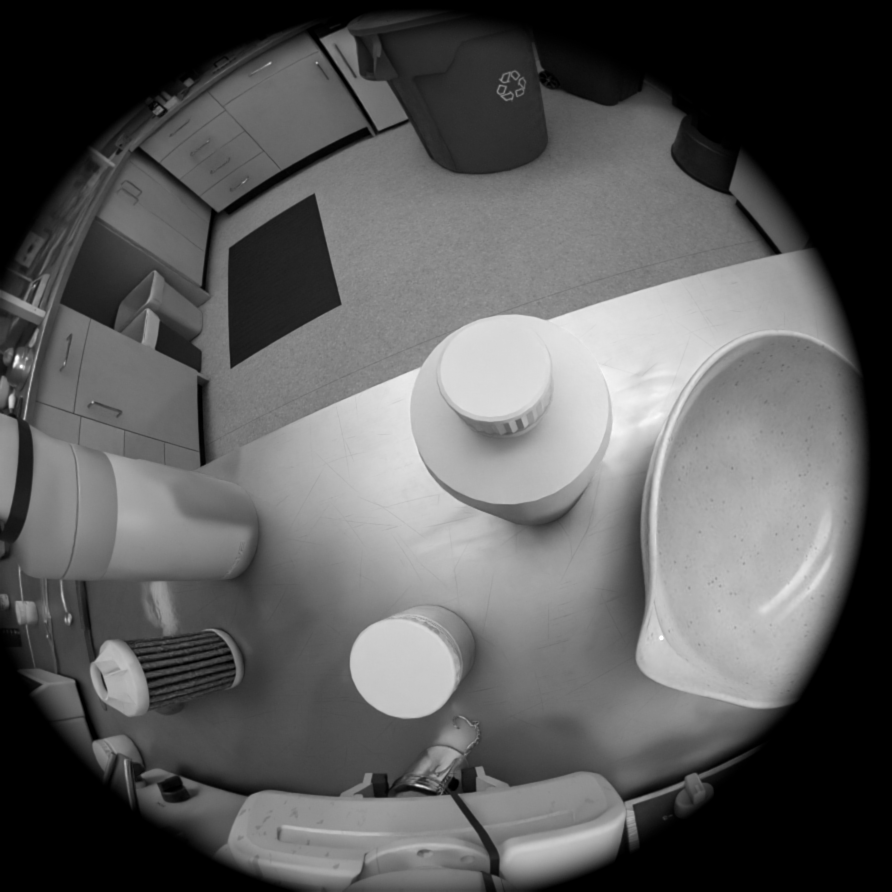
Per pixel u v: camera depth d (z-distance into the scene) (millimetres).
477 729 231
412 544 278
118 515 195
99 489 186
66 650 443
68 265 901
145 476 230
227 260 1876
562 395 122
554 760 210
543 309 1217
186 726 319
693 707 185
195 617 336
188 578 271
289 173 1883
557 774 206
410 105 1135
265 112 1364
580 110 1337
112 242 1219
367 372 1389
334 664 279
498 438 125
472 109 1049
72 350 940
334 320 1492
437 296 1358
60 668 451
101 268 1314
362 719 262
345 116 1540
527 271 1262
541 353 104
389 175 1601
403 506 286
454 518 272
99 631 401
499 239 1324
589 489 245
